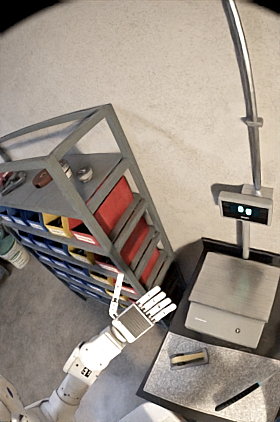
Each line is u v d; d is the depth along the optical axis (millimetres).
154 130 746
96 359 591
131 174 931
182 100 604
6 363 2081
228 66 450
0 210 1285
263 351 823
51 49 540
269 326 871
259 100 497
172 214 1109
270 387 729
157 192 1023
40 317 2307
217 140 677
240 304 858
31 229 1166
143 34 441
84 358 591
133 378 1732
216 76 492
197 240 1195
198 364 842
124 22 414
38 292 2509
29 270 2755
